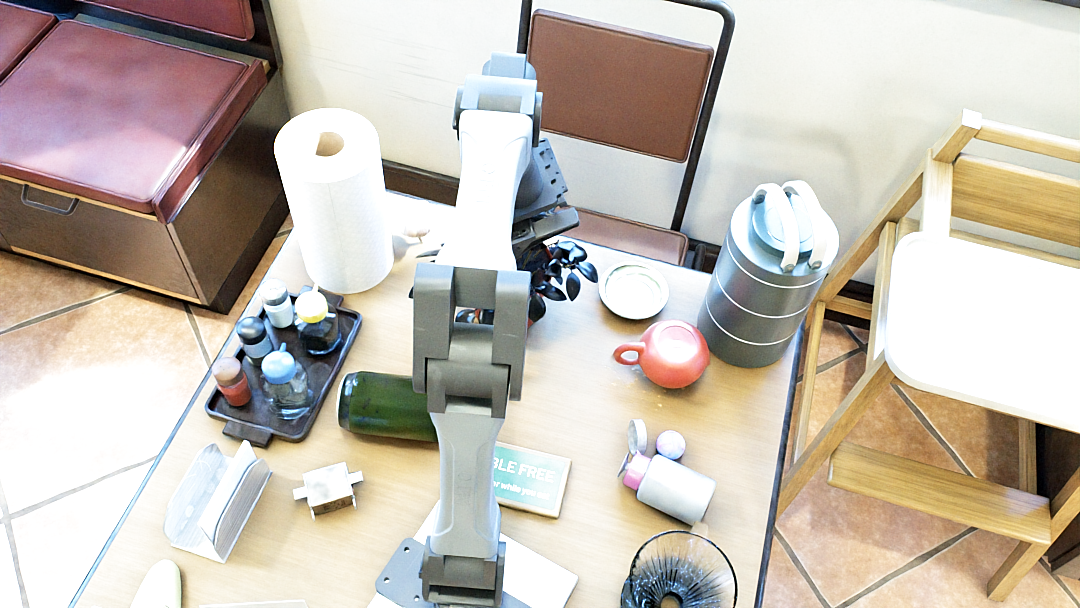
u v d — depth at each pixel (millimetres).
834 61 1618
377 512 1088
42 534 1774
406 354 1214
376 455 1129
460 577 903
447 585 916
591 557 1070
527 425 1164
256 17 1896
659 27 1667
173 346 2028
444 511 853
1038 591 1814
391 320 1243
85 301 2085
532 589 1028
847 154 1776
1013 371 1257
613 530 1090
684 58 1488
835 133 1744
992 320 1304
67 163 1744
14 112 1799
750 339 1171
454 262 721
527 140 819
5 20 1963
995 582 1772
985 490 1585
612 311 1246
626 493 1118
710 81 1506
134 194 1715
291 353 1200
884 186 1814
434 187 2190
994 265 1362
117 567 1035
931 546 1855
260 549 1055
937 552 1851
